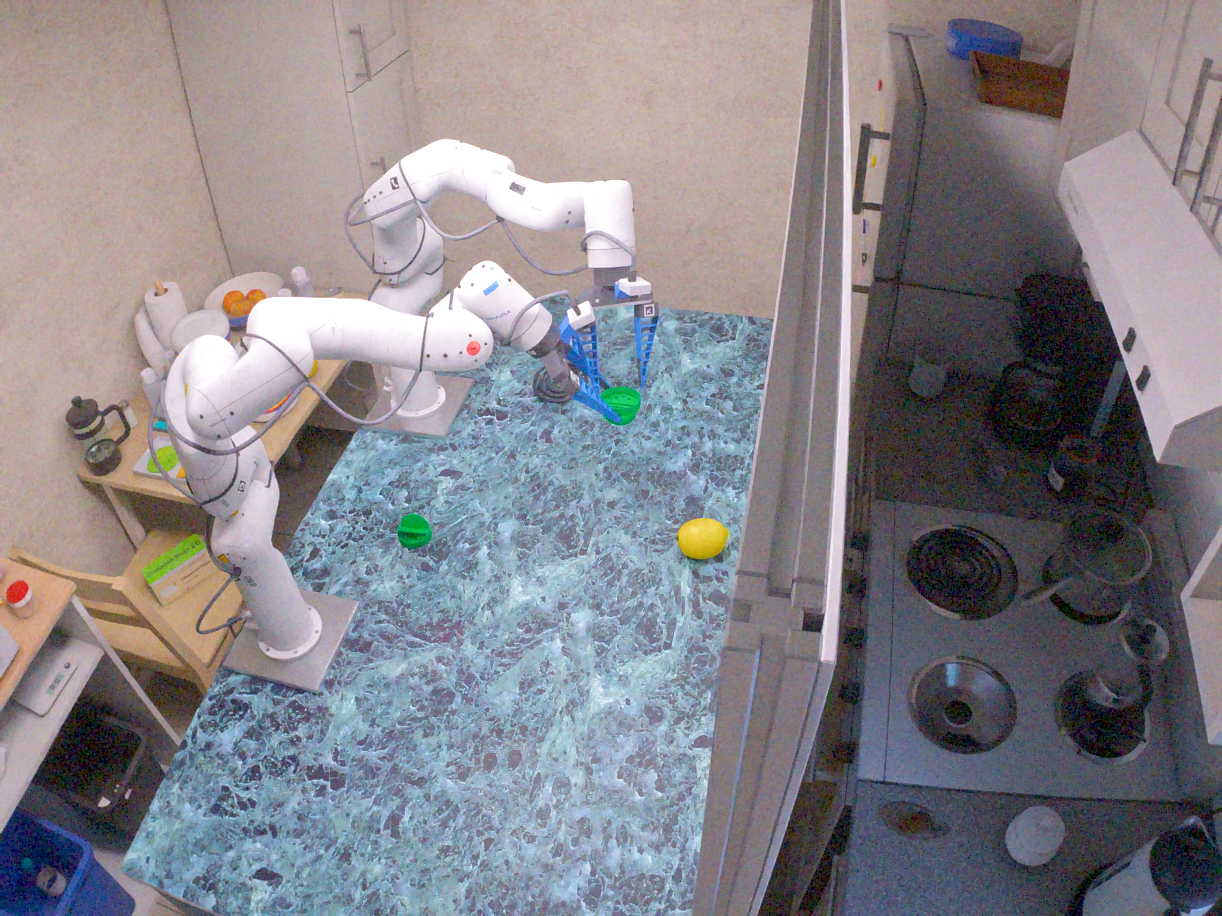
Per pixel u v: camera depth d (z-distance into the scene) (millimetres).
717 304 2845
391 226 1505
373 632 1523
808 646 348
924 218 1763
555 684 1442
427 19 2359
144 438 2147
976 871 1141
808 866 1652
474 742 1362
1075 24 1944
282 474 3123
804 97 790
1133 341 857
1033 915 1076
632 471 1805
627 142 2523
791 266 558
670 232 2702
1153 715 1298
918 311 1919
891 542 1617
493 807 1278
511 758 1341
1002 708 1352
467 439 1890
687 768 1322
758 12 2165
